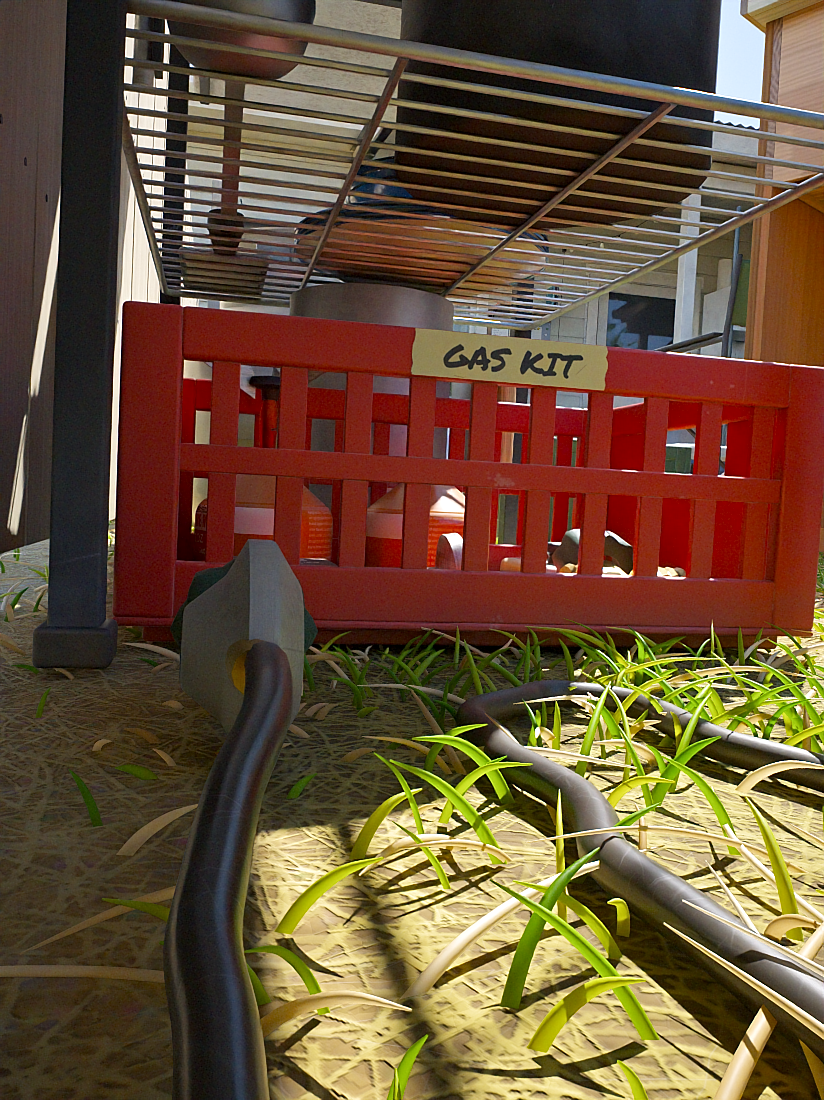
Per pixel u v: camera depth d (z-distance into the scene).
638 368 0.473
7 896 0.171
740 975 0.131
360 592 0.449
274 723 0.170
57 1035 0.128
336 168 6.763
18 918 0.163
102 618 0.379
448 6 0.502
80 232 0.359
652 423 0.481
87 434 0.365
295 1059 0.125
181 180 0.952
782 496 0.499
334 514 0.736
